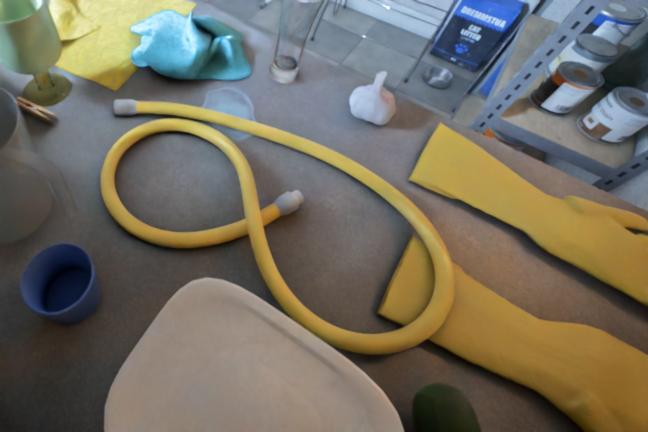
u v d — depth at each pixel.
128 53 0.613
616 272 0.382
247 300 0.280
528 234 0.416
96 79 0.573
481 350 0.341
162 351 0.260
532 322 0.355
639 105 0.953
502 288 0.389
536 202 0.431
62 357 0.346
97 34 0.643
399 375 0.341
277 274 0.373
